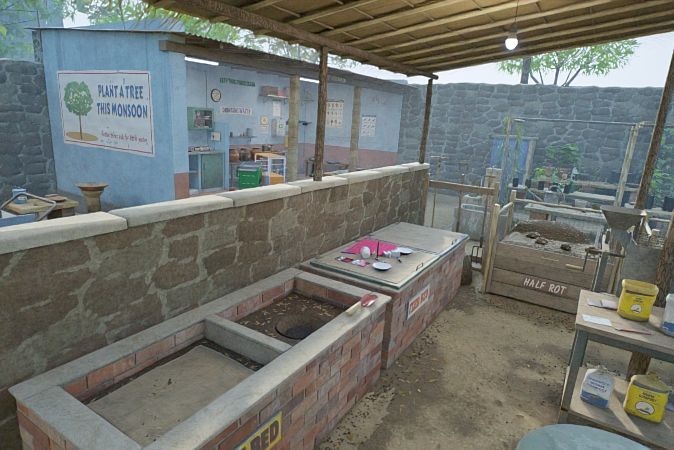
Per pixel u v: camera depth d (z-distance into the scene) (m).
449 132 10.109
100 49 5.608
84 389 1.809
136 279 2.178
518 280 4.302
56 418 1.524
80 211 6.657
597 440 0.894
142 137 5.481
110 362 1.895
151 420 1.710
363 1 2.607
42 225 1.844
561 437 0.896
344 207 3.880
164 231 2.262
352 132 8.951
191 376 2.005
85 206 6.547
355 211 4.079
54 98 6.467
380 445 2.327
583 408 2.264
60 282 1.849
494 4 2.971
